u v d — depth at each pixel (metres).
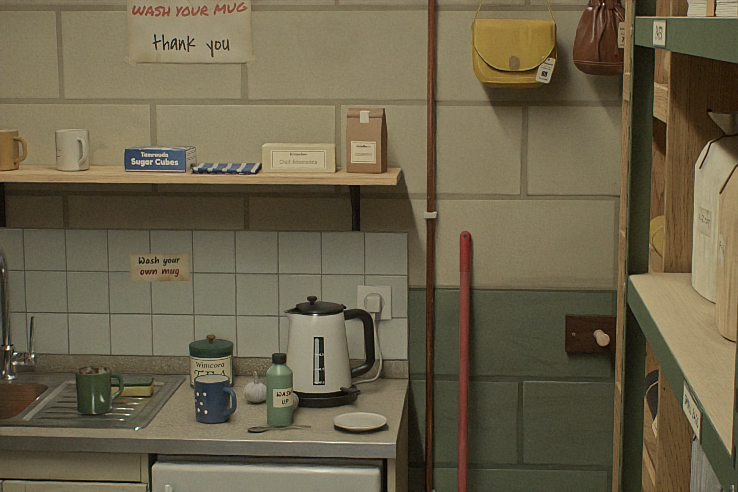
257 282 3.511
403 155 3.449
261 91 3.448
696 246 2.000
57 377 3.523
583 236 3.451
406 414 3.465
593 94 3.395
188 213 3.508
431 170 3.425
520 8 3.375
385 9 3.397
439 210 3.465
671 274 2.136
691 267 2.165
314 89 3.438
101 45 3.457
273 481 3.018
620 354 2.885
